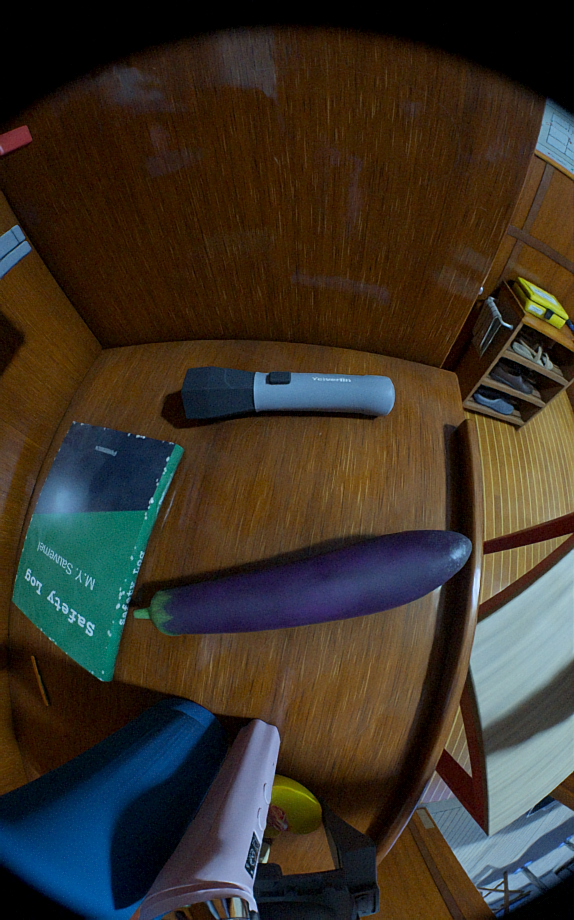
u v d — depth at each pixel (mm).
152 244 151
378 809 116
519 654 168
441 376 239
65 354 225
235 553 195
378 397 197
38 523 193
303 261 170
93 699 156
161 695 161
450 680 142
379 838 95
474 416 1241
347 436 220
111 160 58
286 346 256
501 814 89
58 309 187
